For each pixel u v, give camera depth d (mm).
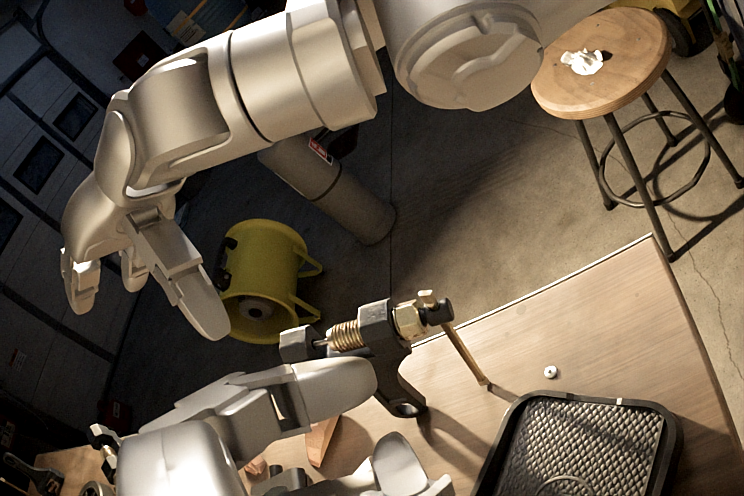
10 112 3241
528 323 305
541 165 1741
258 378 167
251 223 2022
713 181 1244
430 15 184
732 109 1214
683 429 200
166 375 2484
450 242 1781
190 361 2407
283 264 1928
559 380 264
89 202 260
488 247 1648
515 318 314
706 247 1140
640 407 211
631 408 213
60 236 3237
